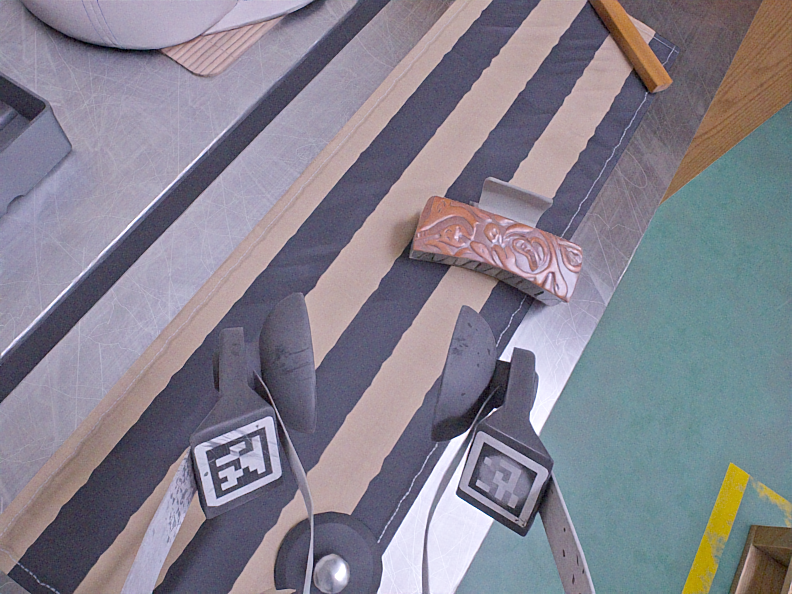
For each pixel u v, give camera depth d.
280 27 0.430
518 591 1.021
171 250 0.356
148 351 0.331
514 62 0.458
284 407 0.144
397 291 0.372
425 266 0.382
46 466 0.302
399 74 0.433
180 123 0.387
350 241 0.378
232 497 0.128
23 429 0.306
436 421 0.145
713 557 1.104
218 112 0.395
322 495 0.321
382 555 0.316
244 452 0.126
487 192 0.355
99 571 0.289
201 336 0.340
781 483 1.183
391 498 0.327
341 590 0.284
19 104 0.350
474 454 0.132
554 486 0.122
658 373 1.221
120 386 0.322
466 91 0.438
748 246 1.384
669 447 1.167
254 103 0.404
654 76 0.463
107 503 0.301
